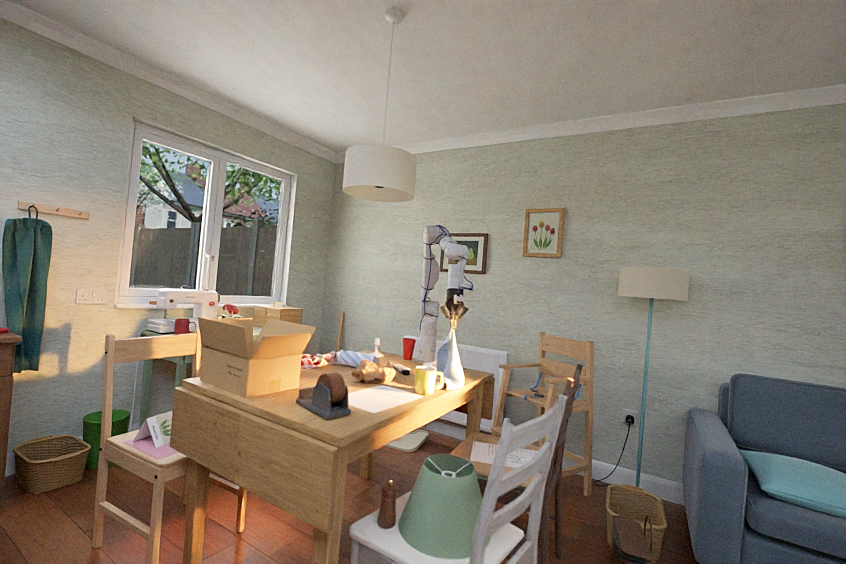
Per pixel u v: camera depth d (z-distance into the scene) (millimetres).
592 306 2625
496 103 2542
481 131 3013
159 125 2541
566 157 2767
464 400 1852
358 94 2574
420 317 3309
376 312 3549
